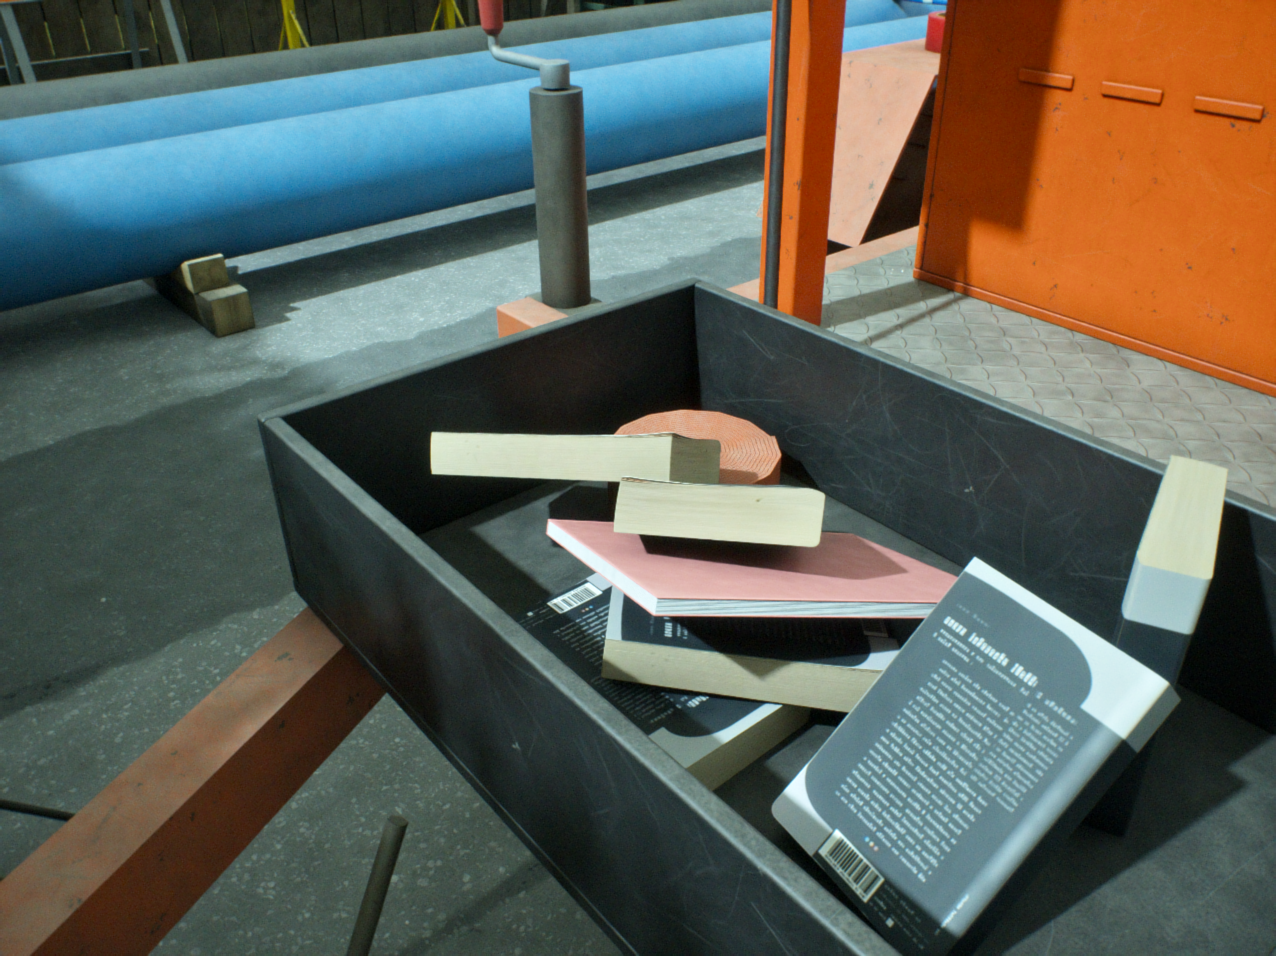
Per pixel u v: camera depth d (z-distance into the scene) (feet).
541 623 2.141
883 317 3.793
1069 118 3.416
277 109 9.158
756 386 2.796
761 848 1.253
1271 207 3.037
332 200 8.072
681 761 1.812
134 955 1.896
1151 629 1.580
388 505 2.501
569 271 3.895
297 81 9.432
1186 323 3.345
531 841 1.803
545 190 3.751
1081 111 3.378
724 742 1.854
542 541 2.569
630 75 9.664
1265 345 3.180
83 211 7.032
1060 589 2.251
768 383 2.755
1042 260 3.664
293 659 2.279
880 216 5.175
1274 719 1.968
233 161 7.604
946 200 3.885
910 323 3.743
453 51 11.624
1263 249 3.093
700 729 1.881
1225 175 3.105
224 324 7.522
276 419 2.210
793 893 1.201
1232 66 2.992
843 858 1.644
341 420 2.329
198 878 2.018
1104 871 1.728
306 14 16.821
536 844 1.794
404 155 8.324
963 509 2.385
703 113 10.074
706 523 1.889
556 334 2.622
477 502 2.674
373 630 2.094
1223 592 1.963
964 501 2.375
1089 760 1.489
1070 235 3.551
